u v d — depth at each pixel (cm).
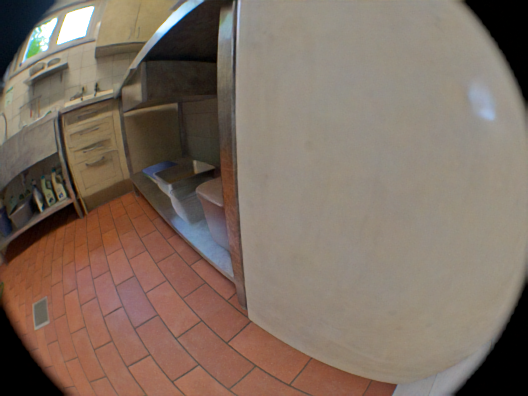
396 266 12.6
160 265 69.3
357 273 16.0
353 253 15.7
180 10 17.9
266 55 13.7
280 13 10.4
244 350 39.8
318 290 20.8
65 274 45.1
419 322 10.9
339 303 19.1
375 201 12.7
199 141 140.5
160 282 60.9
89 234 78.3
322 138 14.0
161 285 59.7
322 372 30.4
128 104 56.9
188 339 41.0
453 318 6.9
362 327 17.5
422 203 9.8
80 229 80.3
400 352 13.1
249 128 18.7
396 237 12.1
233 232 36.1
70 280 43.9
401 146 9.8
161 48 33.7
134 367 24.4
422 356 9.6
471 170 5.8
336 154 13.7
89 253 64.7
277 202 20.0
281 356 37.7
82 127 76.6
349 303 17.9
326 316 21.7
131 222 96.1
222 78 23.0
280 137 16.6
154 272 65.0
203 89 59.8
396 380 13.6
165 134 139.6
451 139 6.6
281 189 19.0
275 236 22.3
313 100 13.1
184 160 145.3
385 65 8.0
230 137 26.6
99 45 63.4
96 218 94.6
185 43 34.7
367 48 8.2
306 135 14.8
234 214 33.4
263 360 36.6
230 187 31.1
